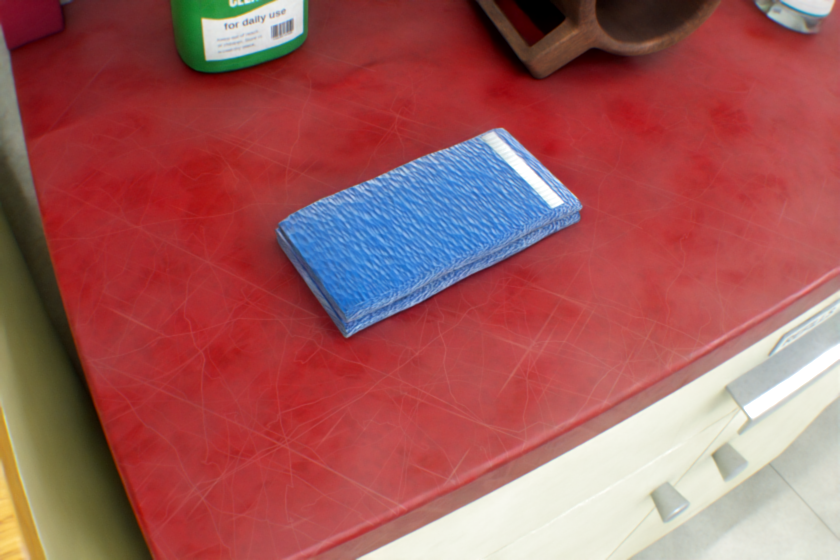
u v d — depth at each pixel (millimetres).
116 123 415
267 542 288
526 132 440
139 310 344
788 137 471
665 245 400
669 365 356
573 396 341
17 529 275
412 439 321
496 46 488
